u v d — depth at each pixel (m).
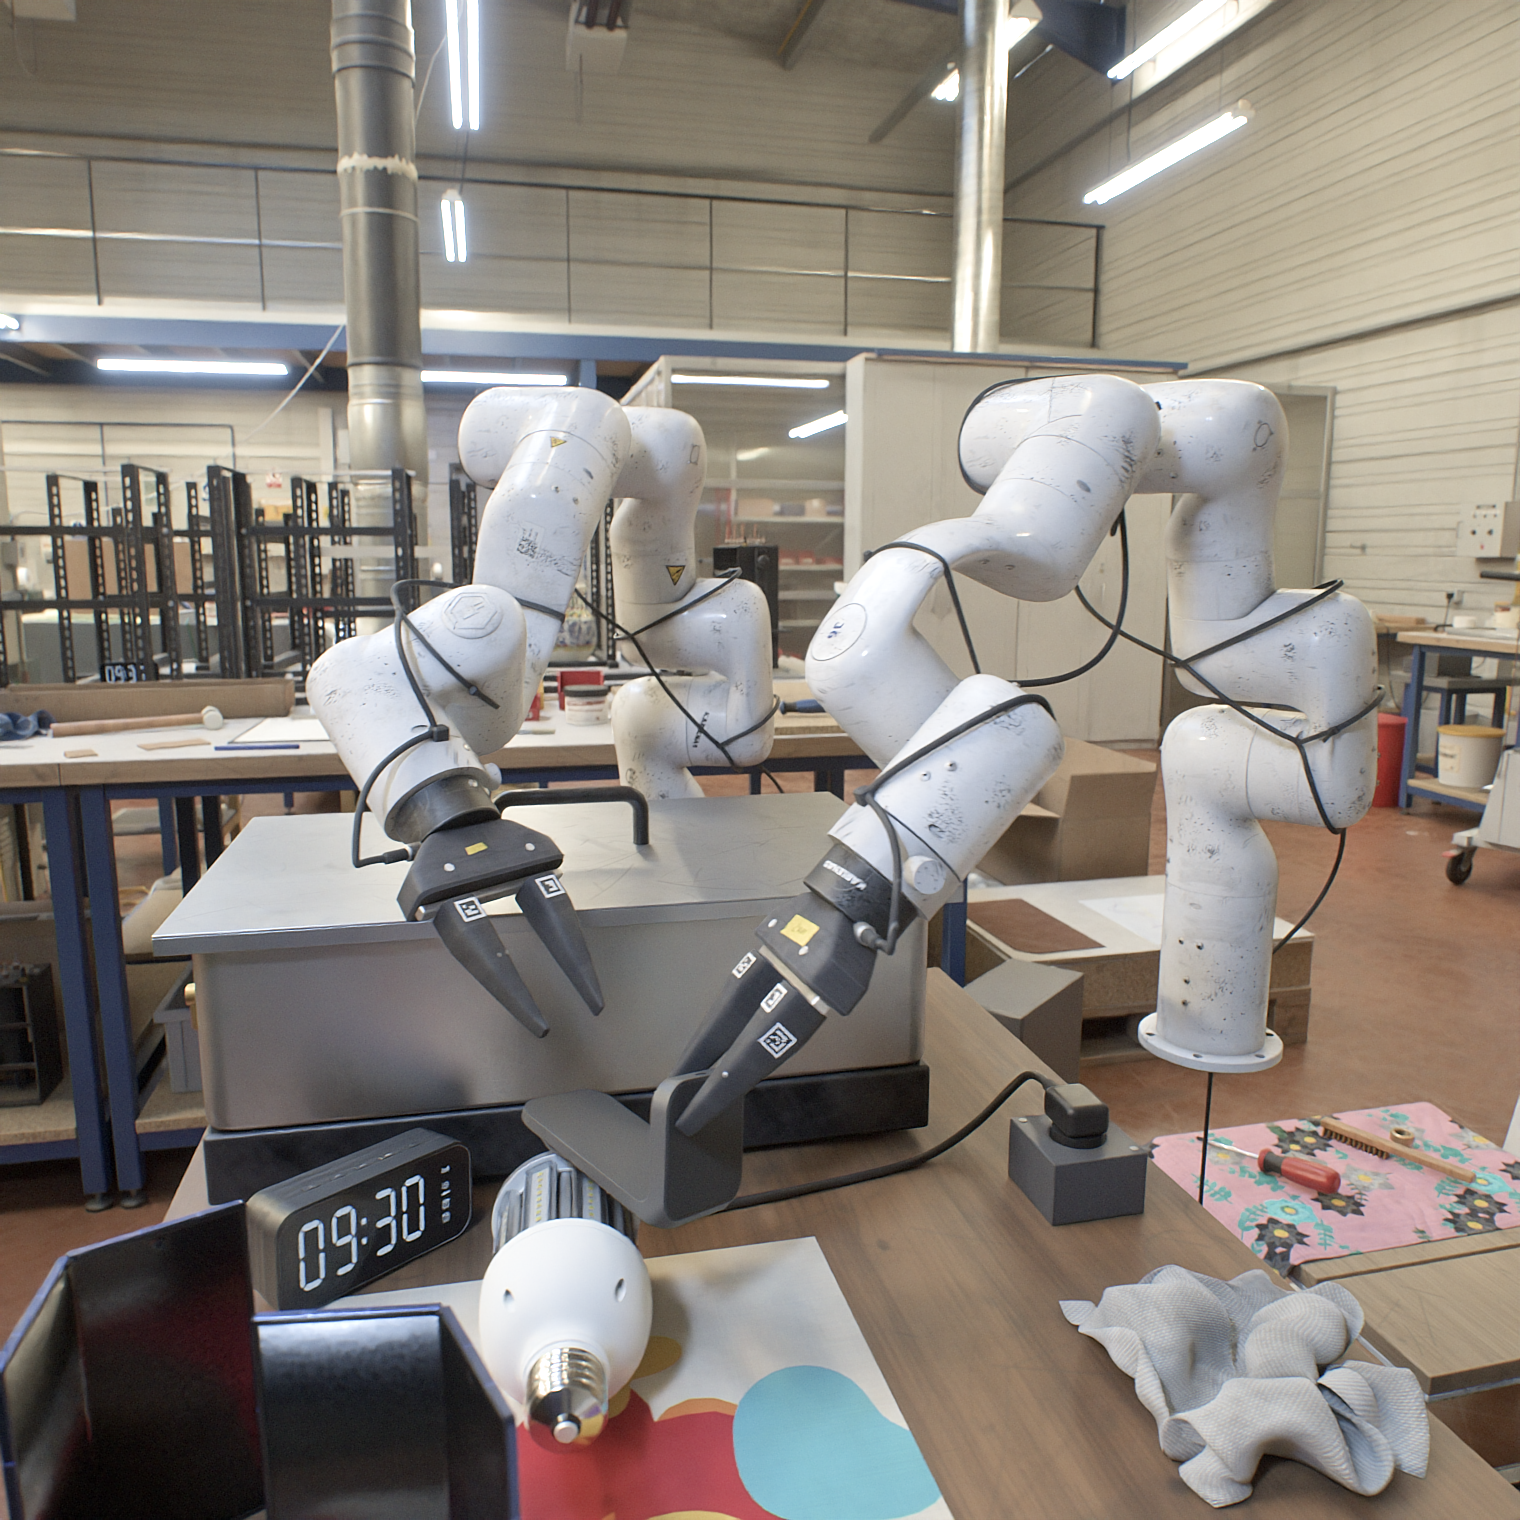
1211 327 8.962
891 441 6.674
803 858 0.937
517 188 11.444
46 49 10.350
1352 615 0.908
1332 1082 2.697
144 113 10.610
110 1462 0.503
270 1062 0.786
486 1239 0.773
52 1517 0.452
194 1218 0.512
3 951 2.477
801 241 12.155
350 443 4.518
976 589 6.934
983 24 7.352
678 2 11.111
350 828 1.034
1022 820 3.662
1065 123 11.025
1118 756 3.683
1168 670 7.721
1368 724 0.937
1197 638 0.969
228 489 2.939
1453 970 3.426
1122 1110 2.564
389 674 0.778
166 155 10.706
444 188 11.294
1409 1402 0.587
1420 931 3.785
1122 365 6.818
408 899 0.709
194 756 2.023
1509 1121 2.504
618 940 0.828
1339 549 7.708
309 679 0.790
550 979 0.821
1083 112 10.693
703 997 0.849
